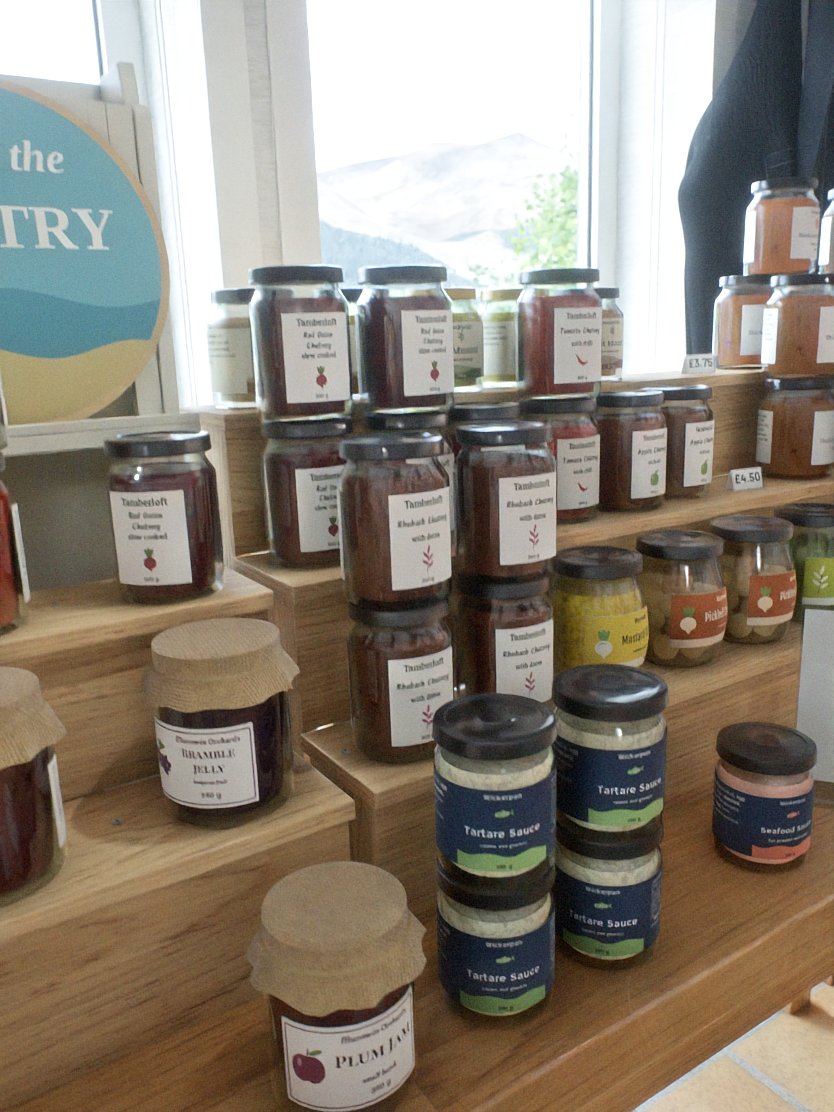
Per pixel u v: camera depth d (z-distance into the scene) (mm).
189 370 1312
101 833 495
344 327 597
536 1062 464
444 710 486
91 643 516
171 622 540
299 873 461
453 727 467
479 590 593
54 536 688
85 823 506
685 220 1632
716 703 704
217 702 473
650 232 1761
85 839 490
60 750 524
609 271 1860
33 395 569
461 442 582
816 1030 1436
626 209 1821
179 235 1297
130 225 595
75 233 577
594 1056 479
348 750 582
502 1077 455
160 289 608
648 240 1787
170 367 642
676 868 625
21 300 562
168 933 478
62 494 685
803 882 605
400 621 539
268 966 418
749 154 1598
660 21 1681
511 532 577
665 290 1772
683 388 813
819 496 891
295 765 566
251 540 668
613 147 1805
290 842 509
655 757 500
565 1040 478
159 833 493
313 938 410
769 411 905
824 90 1487
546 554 592
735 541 731
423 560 535
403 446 516
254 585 586
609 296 833
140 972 473
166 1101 448
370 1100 424
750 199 1619
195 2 1122
